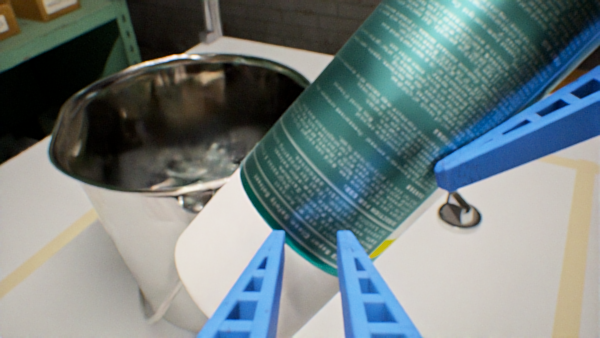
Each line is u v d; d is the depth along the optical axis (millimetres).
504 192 693
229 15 2688
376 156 146
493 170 149
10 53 915
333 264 160
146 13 2968
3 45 927
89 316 558
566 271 575
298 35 2555
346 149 148
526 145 145
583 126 146
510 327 519
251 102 577
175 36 2965
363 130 146
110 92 526
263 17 2593
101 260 626
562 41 137
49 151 413
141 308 520
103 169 499
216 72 568
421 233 637
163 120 582
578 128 146
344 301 113
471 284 567
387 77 144
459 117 142
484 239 623
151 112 570
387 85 143
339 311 546
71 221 689
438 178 148
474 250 609
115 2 1101
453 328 522
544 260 590
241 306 103
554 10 132
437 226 646
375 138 145
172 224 397
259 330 90
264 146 169
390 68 144
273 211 157
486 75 138
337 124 149
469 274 579
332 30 2446
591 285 558
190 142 610
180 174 625
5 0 936
